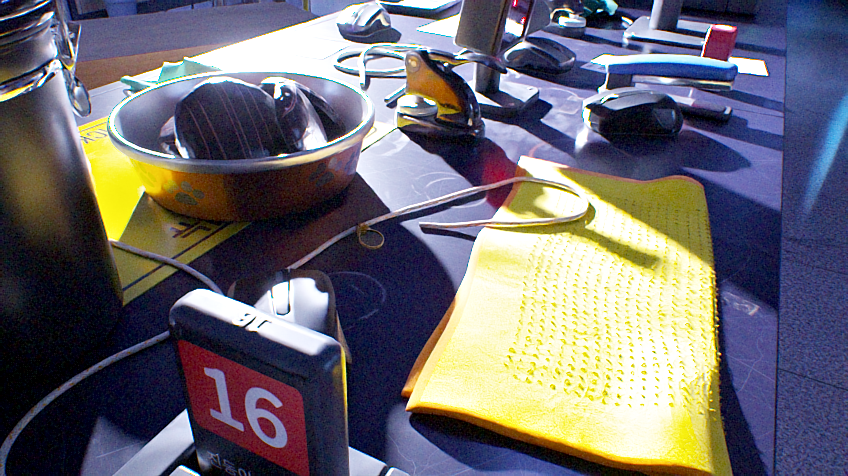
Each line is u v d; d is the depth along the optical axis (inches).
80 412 12.07
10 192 10.81
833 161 111.13
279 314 12.51
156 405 12.27
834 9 233.22
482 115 26.72
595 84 30.94
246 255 16.92
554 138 24.73
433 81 23.77
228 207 17.56
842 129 125.04
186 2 206.25
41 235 11.53
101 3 179.46
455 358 13.40
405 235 18.06
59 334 12.47
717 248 17.94
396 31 39.14
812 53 176.29
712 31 29.41
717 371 13.25
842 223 91.65
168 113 21.72
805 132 123.03
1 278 11.21
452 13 44.16
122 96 27.46
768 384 13.26
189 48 54.55
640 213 19.27
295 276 14.10
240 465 7.71
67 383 12.52
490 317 14.63
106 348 13.63
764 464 11.48
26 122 10.76
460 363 13.27
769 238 18.51
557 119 26.56
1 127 10.37
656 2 39.89
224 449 7.71
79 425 11.80
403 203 19.72
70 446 11.38
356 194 20.16
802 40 189.40
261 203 17.65
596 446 11.43
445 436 11.82
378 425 12.00
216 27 60.93
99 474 10.89
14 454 11.20
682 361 13.13
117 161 21.67
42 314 12.03
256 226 18.25
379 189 20.50
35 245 11.48
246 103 17.71
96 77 51.26
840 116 131.64
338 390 6.61
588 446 11.43
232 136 17.18
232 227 18.09
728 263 17.27
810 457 54.96
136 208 18.88
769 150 24.30
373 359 13.57
